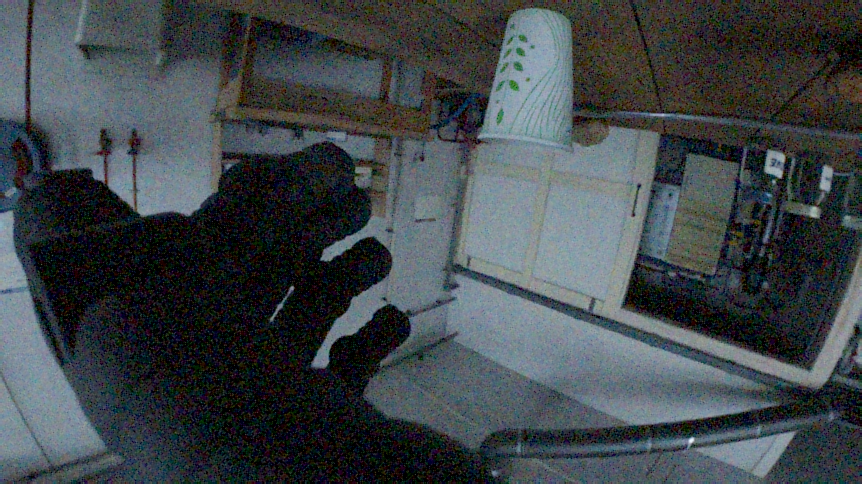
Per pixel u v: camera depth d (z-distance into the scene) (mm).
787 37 125
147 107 1143
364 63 2006
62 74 801
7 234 764
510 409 2524
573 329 2655
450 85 2688
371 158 2290
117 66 965
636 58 250
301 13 248
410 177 2634
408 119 1801
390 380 2743
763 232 2390
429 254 3077
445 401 2564
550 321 2796
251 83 1108
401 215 2671
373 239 101
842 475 1327
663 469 1802
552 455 1685
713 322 3363
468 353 3344
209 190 1506
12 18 583
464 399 2613
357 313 2571
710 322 3390
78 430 1065
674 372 2086
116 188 1127
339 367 92
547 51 209
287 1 221
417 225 2848
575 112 374
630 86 333
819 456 1568
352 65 1945
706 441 1400
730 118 263
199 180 1450
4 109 661
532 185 2713
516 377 2987
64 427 1004
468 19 248
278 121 1308
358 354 93
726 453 1759
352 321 2550
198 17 1171
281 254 73
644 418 2248
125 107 1062
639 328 2262
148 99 1135
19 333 836
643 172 2079
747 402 1683
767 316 2494
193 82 1276
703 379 1928
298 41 1497
